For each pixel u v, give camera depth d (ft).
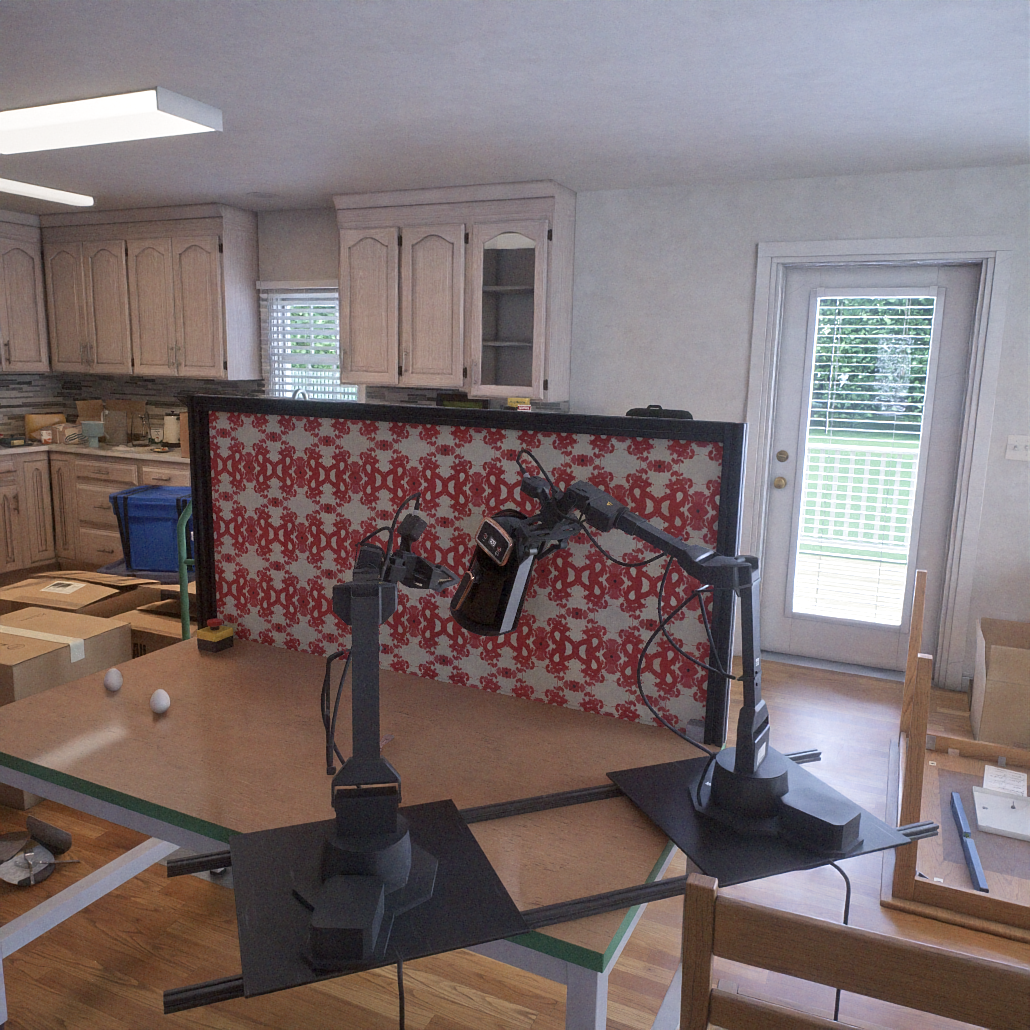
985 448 13.077
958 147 11.505
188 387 19.561
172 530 14.617
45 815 9.501
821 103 9.712
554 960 4.051
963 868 8.763
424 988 7.028
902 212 13.103
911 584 14.191
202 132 11.618
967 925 7.924
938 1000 3.208
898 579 14.134
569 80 9.112
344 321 16.259
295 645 7.764
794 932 3.354
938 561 13.994
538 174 13.777
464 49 8.266
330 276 17.551
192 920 7.803
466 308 15.237
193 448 7.778
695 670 6.134
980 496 13.205
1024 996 3.080
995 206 12.593
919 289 13.308
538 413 6.226
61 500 19.046
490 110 10.281
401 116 10.624
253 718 6.309
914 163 12.461
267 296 18.096
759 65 8.523
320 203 16.874
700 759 5.625
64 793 5.522
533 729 6.230
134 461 17.894
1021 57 8.143
